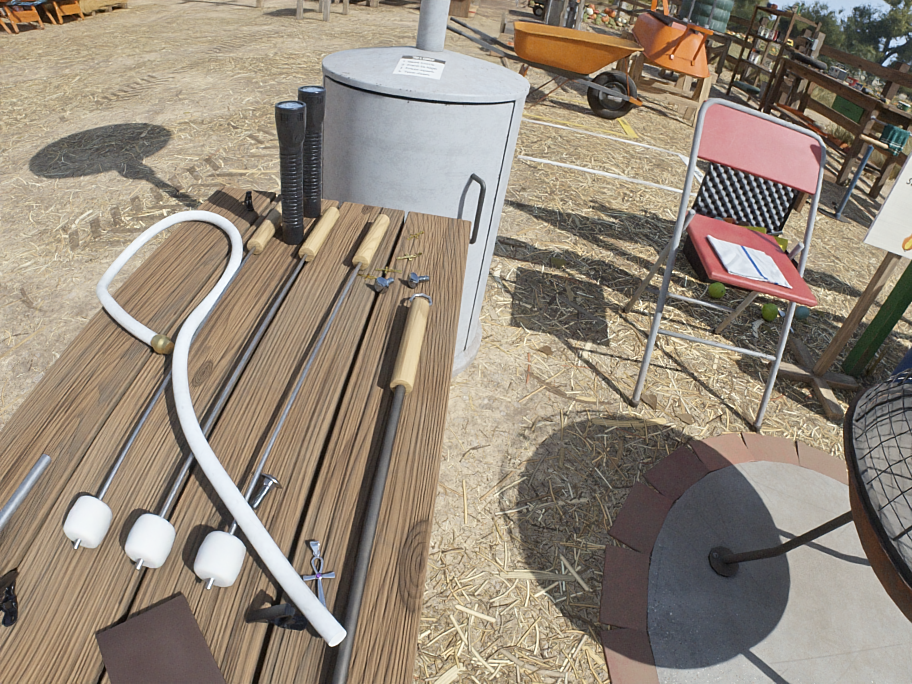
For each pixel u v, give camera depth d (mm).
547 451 1269
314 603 317
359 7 7810
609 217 2380
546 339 1604
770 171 1279
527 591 986
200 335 518
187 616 305
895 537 587
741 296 2025
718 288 1924
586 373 1511
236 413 451
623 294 1875
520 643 903
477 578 994
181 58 3976
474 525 1086
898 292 1492
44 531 327
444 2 940
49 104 2866
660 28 3907
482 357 1497
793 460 1348
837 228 3029
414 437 463
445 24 980
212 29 5265
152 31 5162
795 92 5311
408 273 658
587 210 2398
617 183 2755
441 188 1021
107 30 5289
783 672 878
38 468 348
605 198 2553
